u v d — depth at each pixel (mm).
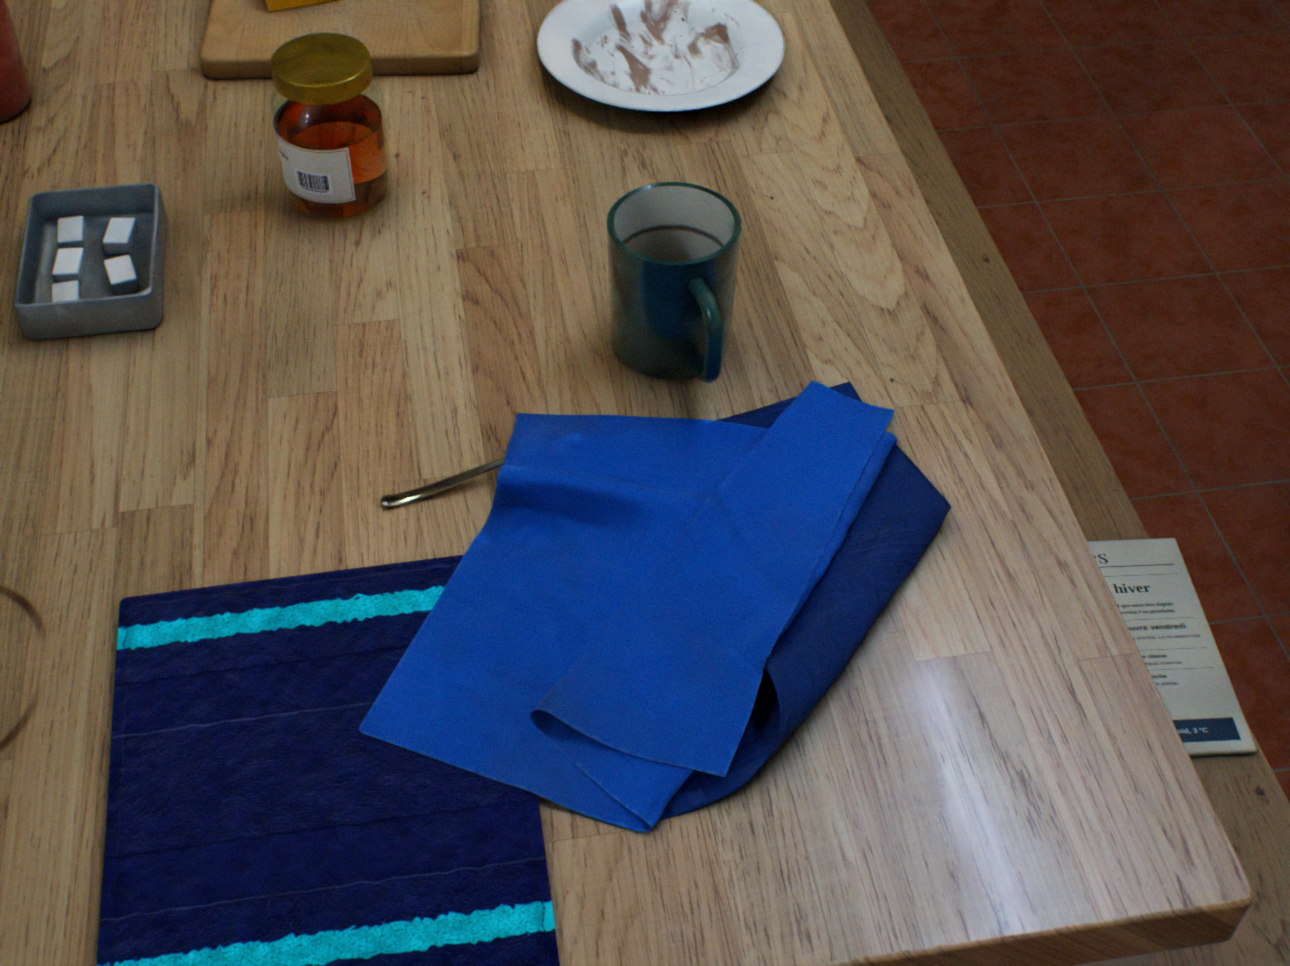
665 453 941
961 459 946
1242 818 1144
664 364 976
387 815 770
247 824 766
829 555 877
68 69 1219
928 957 733
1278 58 2669
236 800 775
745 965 724
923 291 1052
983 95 2581
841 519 896
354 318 1026
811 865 760
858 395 981
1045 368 1469
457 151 1153
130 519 904
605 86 1183
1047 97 2579
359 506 914
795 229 1096
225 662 831
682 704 817
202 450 943
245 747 796
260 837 761
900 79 1796
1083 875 758
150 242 1070
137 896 739
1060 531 908
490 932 729
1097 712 823
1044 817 779
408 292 1044
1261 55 2675
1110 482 1371
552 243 1081
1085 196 2398
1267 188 2418
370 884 745
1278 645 1819
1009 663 843
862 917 741
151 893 740
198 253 1069
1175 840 772
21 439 947
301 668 830
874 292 1051
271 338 1011
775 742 783
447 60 1211
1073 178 2429
